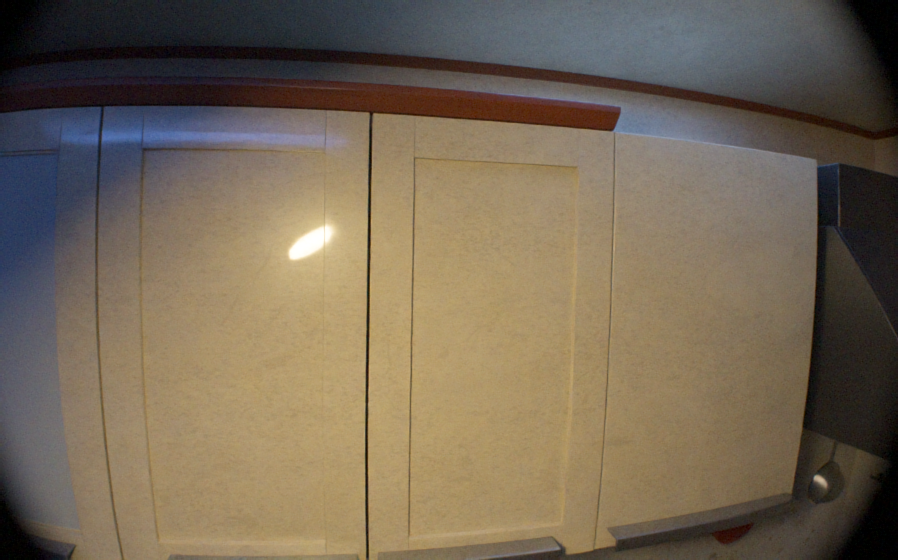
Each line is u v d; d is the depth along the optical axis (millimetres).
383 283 604
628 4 701
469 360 636
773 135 1110
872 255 682
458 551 623
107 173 540
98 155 539
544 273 650
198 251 571
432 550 625
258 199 582
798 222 720
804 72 871
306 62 911
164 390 569
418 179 615
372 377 607
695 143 678
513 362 647
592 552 1059
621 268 664
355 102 586
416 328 622
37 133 520
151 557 563
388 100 589
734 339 704
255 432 591
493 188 633
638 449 681
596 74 1003
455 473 639
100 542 550
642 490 686
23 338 533
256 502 594
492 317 640
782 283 718
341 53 913
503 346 644
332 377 598
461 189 626
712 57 864
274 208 585
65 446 547
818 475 1186
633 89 1025
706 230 687
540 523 665
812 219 726
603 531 677
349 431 604
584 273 652
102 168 539
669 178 672
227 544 582
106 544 552
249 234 581
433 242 622
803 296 727
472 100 601
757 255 706
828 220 760
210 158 569
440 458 635
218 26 790
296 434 600
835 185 742
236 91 555
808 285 729
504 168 635
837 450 1196
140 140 546
